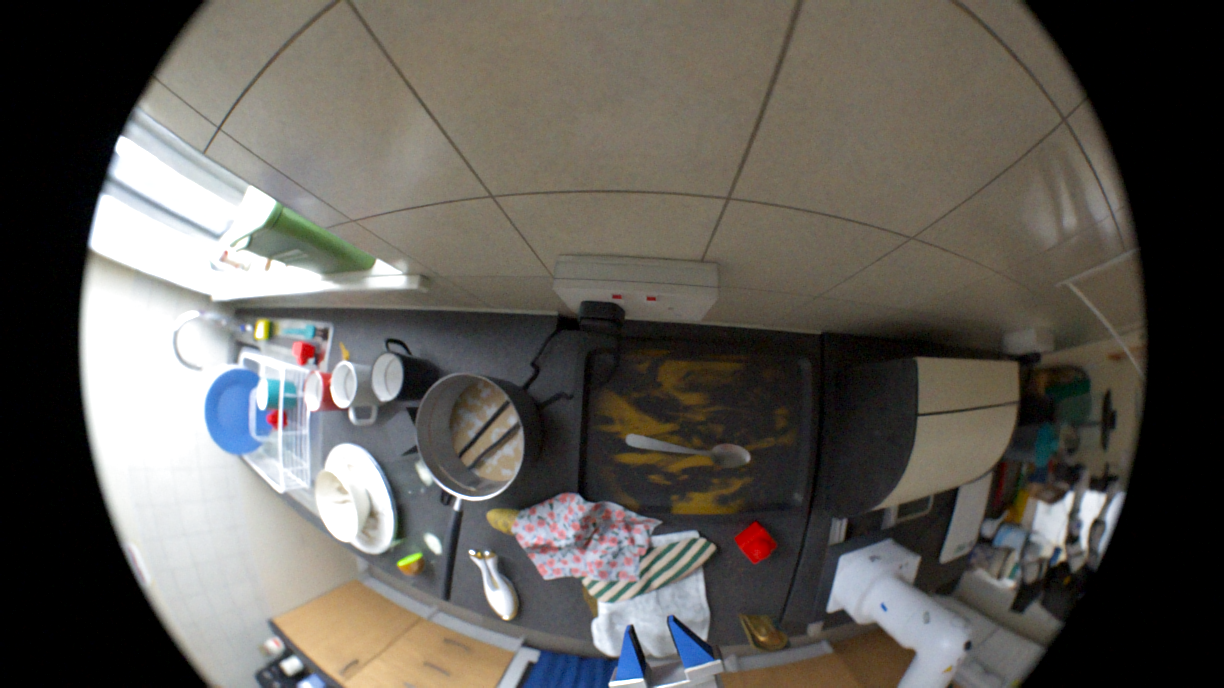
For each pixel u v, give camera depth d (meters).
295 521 0.849
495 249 0.262
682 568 0.376
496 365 0.477
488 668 0.835
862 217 0.147
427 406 0.396
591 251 0.257
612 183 0.163
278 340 0.559
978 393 0.224
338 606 0.818
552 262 0.287
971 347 0.389
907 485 0.250
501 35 0.069
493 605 0.381
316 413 0.499
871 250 0.180
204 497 0.358
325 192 0.147
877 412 0.305
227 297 0.425
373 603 0.990
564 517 0.397
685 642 0.134
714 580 0.383
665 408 0.438
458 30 0.063
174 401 0.306
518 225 0.217
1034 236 0.070
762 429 0.418
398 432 0.409
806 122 0.095
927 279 0.194
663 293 0.253
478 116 0.110
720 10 0.056
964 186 0.082
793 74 0.074
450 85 0.089
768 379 0.430
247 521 0.555
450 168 0.147
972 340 0.340
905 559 0.259
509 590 0.392
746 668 0.918
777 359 0.430
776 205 0.160
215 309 0.532
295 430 0.506
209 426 0.280
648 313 0.319
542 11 0.061
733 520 0.383
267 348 0.568
